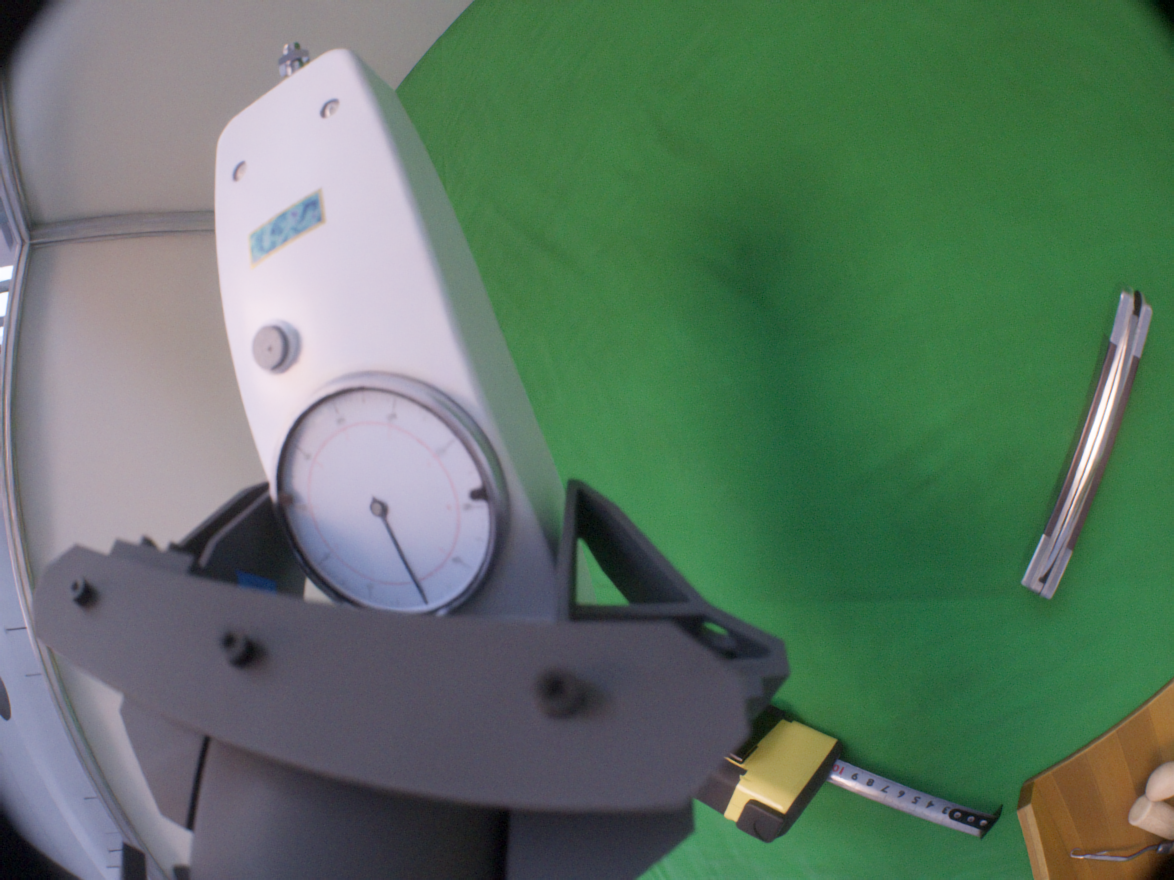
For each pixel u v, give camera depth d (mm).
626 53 274
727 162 241
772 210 229
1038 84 120
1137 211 102
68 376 447
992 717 165
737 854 272
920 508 196
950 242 172
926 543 194
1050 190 133
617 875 54
